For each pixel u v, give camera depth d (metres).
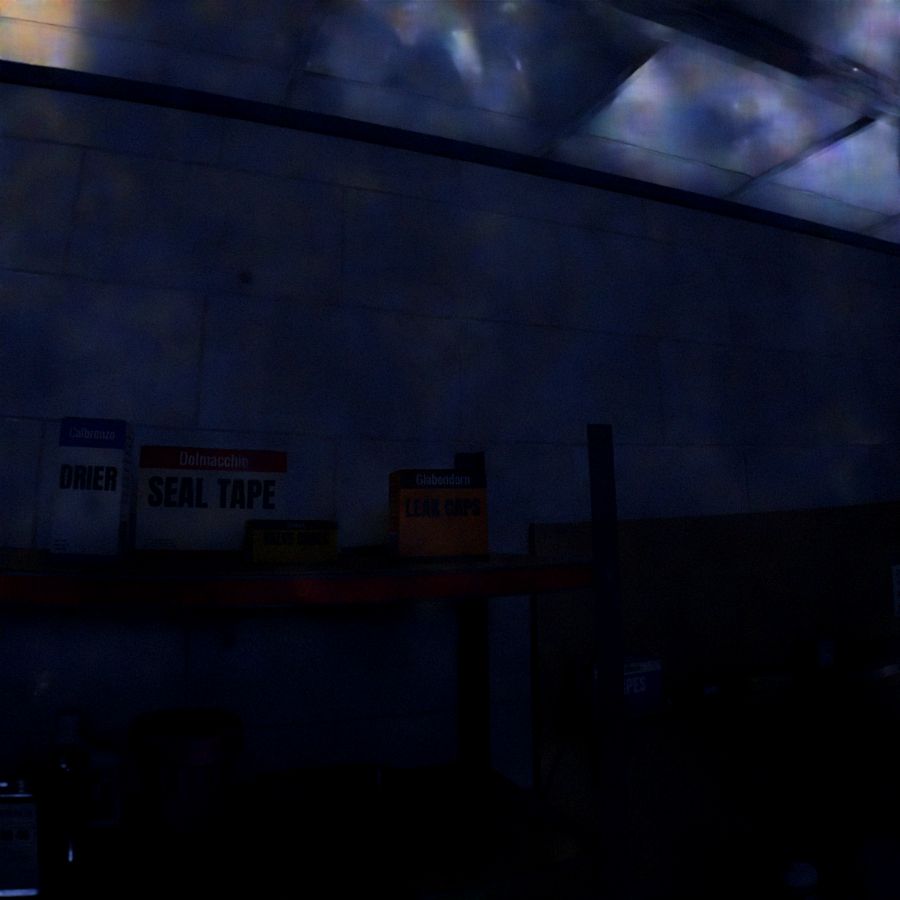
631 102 3.696
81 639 0.906
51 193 1.049
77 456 0.694
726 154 4.240
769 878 1.154
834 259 1.789
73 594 0.589
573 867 0.700
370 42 3.186
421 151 1.349
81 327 1.019
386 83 3.506
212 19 2.975
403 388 1.207
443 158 1.365
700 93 3.606
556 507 1.266
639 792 1.147
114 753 0.777
